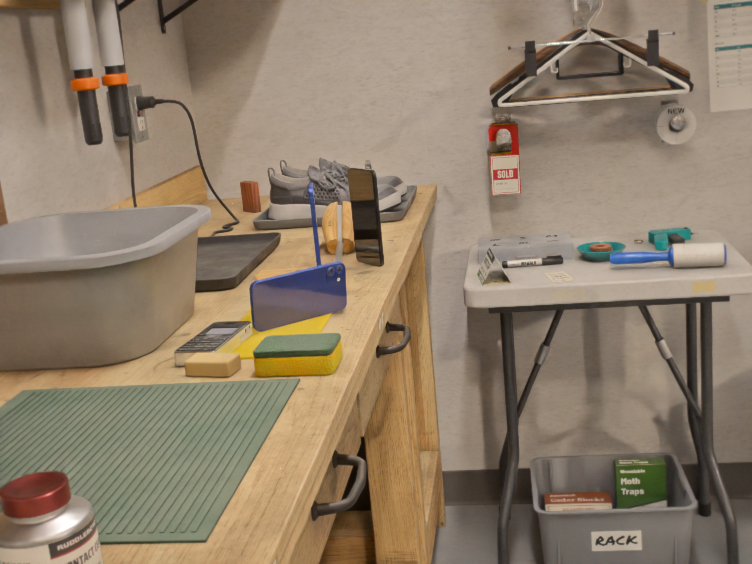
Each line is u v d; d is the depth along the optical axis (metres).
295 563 0.955
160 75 2.331
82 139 1.893
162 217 1.514
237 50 2.507
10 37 1.642
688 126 2.317
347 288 1.535
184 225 1.339
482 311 2.597
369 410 1.441
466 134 2.487
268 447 0.961
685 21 2.355
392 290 1.536
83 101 1.640
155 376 1.203
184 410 1.072
